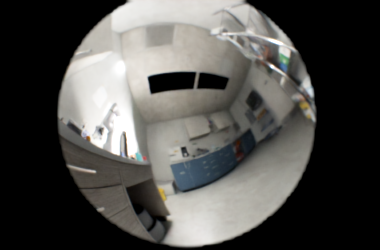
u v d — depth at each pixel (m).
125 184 0.108
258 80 1.147
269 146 0.651
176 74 1.394
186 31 0.509
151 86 1.426
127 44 0.328
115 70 0.461
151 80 1.301
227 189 0.501
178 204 0.407
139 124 1.743
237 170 1.006
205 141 2.318
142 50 0.624
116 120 0.678
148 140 2.100
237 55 0.985
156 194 0.320
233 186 0.493
